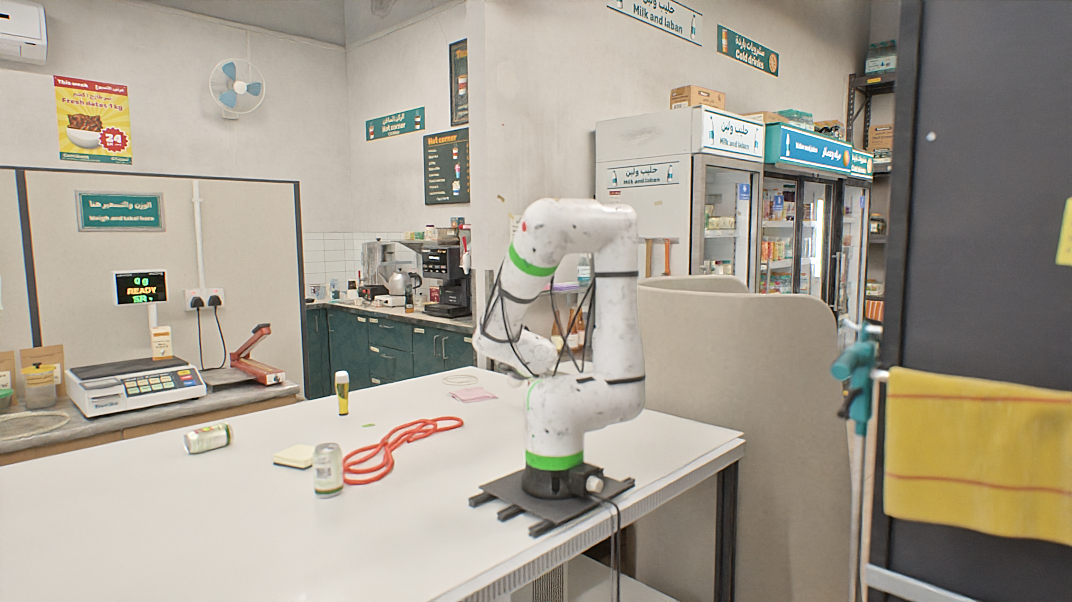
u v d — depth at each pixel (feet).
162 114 14.783
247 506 4.442
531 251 4.346
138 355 7.857
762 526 6.493
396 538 3.965
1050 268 2.419
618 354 4.564
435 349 12.669
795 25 16.107
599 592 6.797
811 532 6.489
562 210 4.256
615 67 10.722
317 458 4.515
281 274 9.121
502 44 8.794
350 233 18.578
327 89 17.743
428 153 15.514
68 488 4.779
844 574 6.536
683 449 5.518
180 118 15.068
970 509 2.392
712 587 6.708
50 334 7.192
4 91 12.694
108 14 13.872
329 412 6.723
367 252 15.787
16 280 6.935
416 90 15.778
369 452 5.503
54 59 13.240
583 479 4.232
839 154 12.543
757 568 6.547
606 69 10.545
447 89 14.887
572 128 10.019
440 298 13.794
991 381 2.585
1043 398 2.199
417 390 7.616
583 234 4.330
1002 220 2.512
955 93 2.587
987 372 2.592
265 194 8.867
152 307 7.461
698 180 8.980
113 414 6.330
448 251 12.723
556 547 3.876
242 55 16.000
